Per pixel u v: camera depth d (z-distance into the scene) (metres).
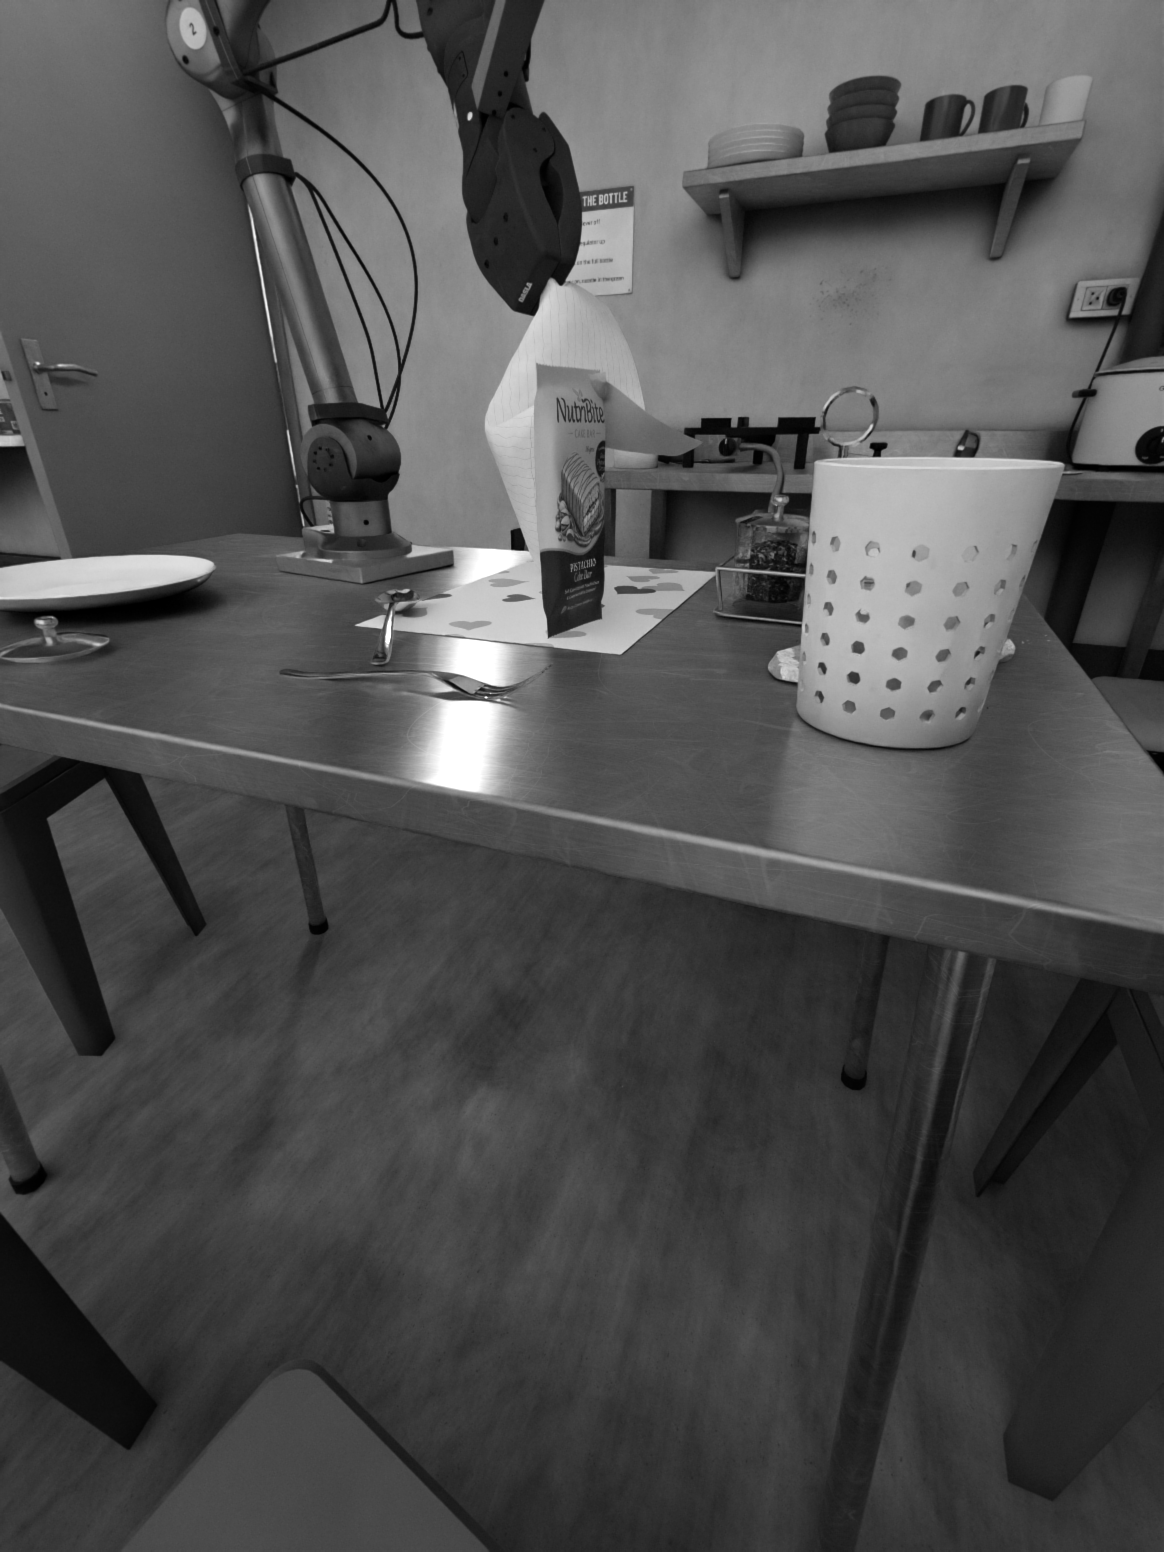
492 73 0.541
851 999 1.234
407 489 2.526
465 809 0.333
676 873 0.305
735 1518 0.651
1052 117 1.480
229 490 2.377
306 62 2.085
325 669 0.498
